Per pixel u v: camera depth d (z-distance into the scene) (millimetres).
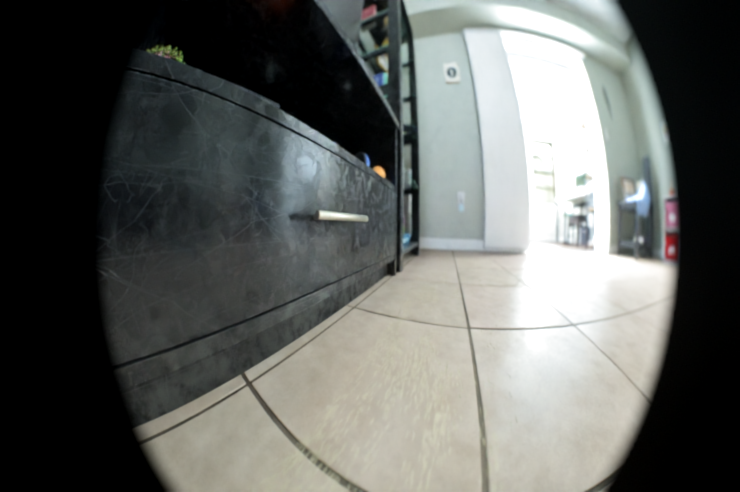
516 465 64
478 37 1199
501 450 85
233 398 112
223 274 125
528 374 158
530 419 98
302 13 193
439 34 1437
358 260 422
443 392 176
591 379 80
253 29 175
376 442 120
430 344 277
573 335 178
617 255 614
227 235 131
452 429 125
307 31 237
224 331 120
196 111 75
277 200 198
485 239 1362
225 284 126
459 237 1529
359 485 79
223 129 111
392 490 76
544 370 149
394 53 722
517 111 1141
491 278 633
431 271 795
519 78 1780
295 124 216
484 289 521
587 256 829
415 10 1206
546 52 935
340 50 308
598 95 596
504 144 1235
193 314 85
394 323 356
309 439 110
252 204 161
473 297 467
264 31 193
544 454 56
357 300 470
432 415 147
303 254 250
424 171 1637
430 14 1202
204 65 165
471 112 1404
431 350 262
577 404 71
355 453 107
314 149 260
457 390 175
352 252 394
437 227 1611
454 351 252
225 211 127
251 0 116
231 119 118
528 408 112
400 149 739
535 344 209
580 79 774
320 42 274
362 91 467
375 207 513
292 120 209
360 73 392
